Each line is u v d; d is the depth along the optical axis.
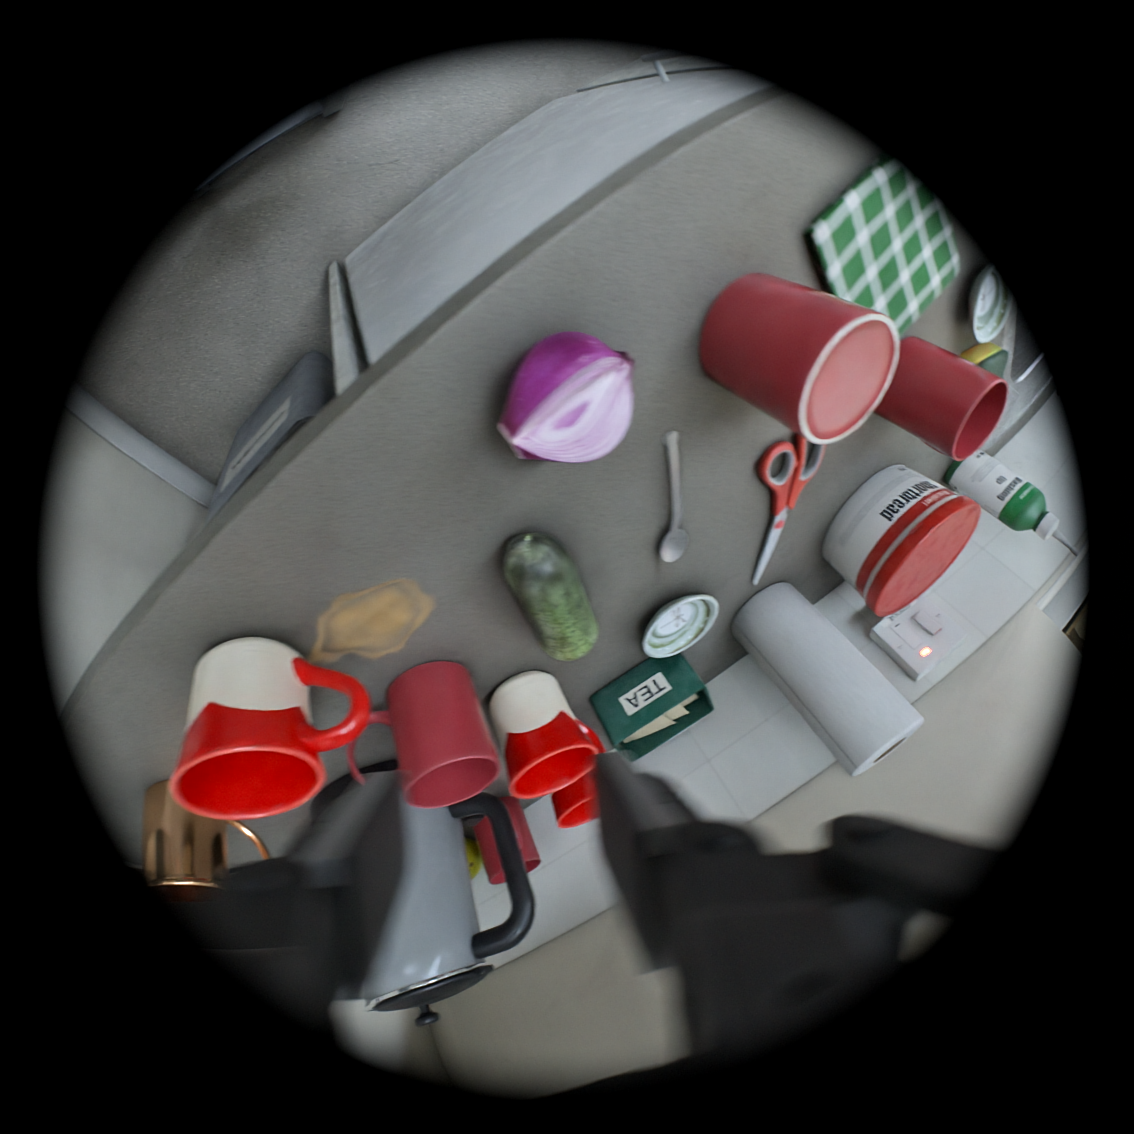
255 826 0.469
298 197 0.764
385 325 0.415
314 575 0.303
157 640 0.281
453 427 0.277
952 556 0.530
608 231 0.237
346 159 0.755
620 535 0.401
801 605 0.548
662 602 0.499
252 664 0.287
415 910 0.396
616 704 0.548
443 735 0.354
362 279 0.606
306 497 0.267
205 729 0.245
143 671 0.290
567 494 0.347
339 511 0.281
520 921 0.406
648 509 0.394
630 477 0.362
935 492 0.467
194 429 0.948
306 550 0.289
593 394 0.254
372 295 0.515
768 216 0.263
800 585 0.614
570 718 0.442
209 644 0.301
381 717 0.397
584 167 0.392
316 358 0.918
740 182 0.243
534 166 0.487
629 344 0.288
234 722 0.250
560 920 0.625
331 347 0.971
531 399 0.231
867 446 0.469
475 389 0.267
